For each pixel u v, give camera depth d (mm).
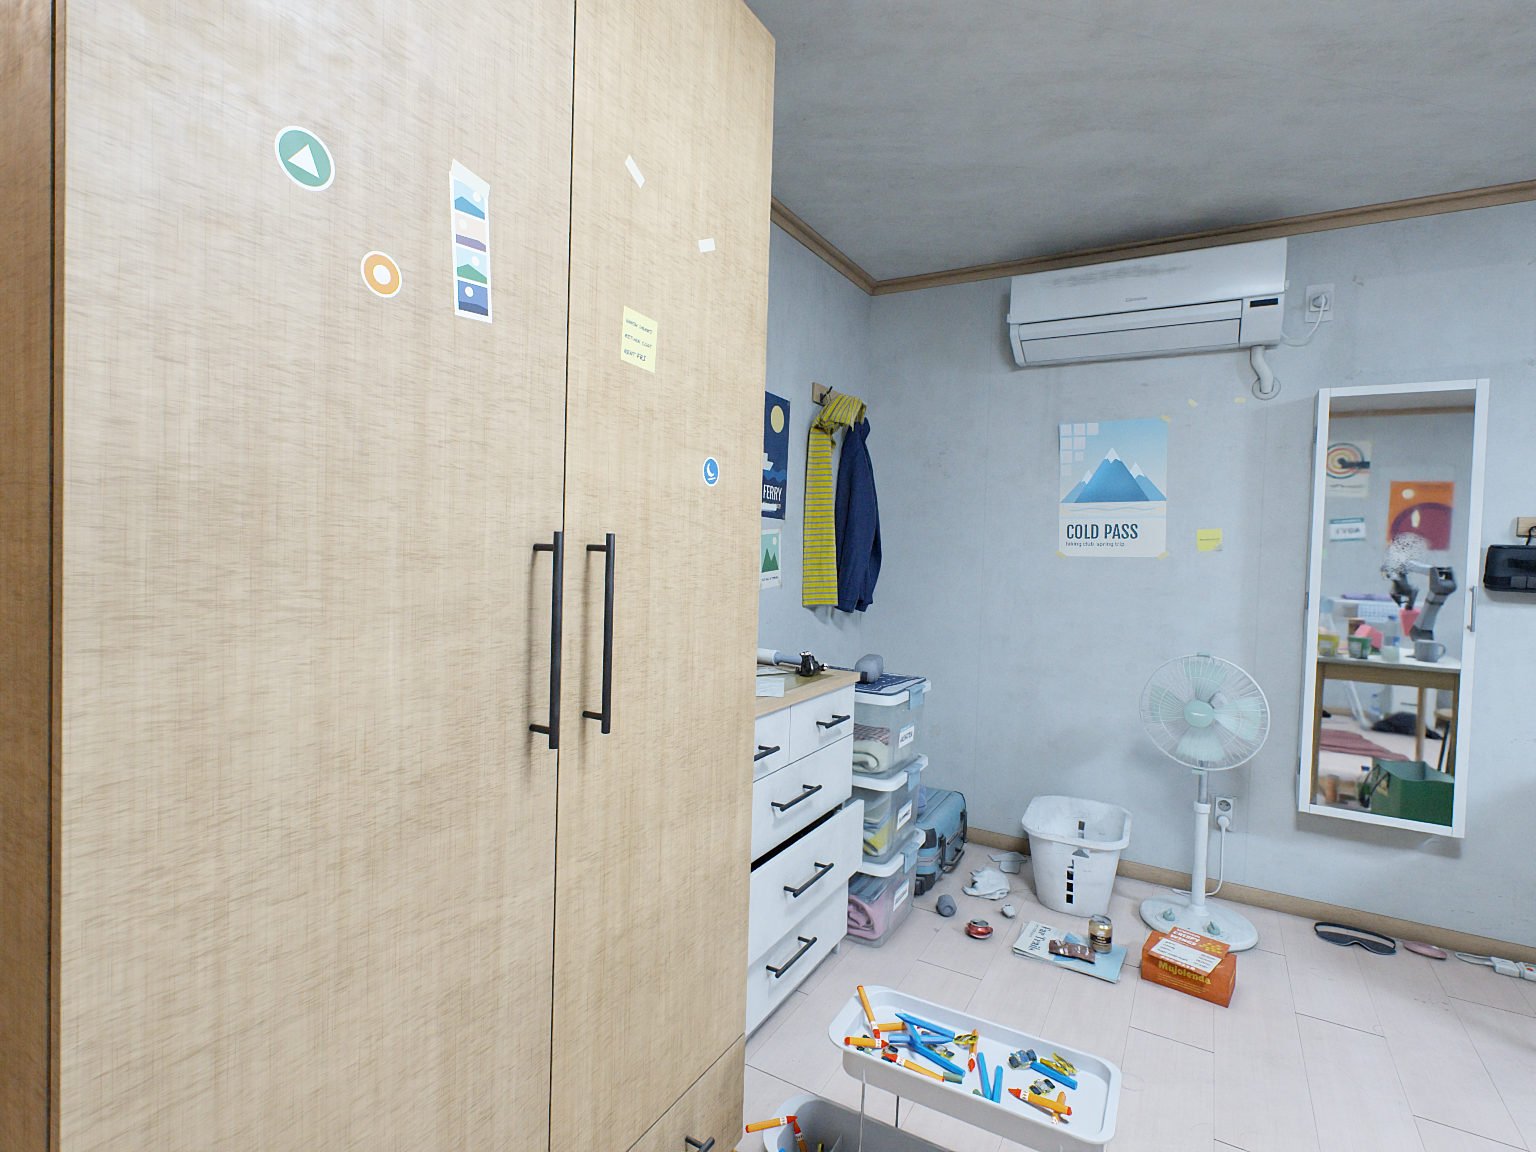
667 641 1186
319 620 721
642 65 1083
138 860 606
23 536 591
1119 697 2823
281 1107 709
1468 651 2239
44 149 564
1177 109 1924
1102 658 2851
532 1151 983
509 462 907
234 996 670
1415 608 2300
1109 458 2832
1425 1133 1596
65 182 552
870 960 2196
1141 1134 1569
